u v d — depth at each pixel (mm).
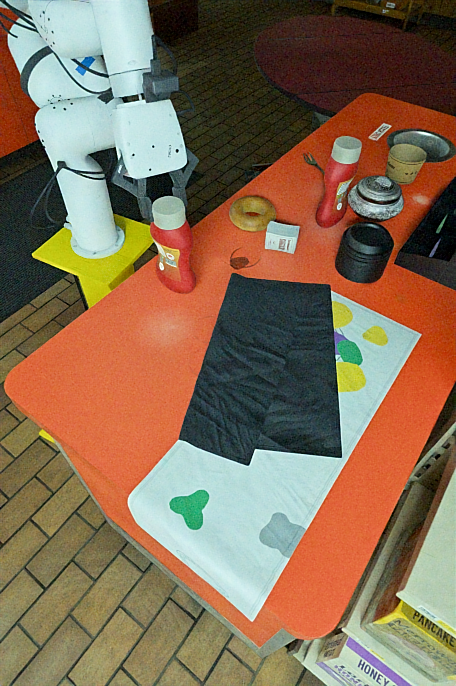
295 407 682
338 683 1043
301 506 589
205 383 699
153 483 605
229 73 3623
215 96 3350
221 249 915
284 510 585
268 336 768
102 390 698
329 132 1234
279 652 1201
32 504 1438
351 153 825
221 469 619
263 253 909
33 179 2607
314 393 698
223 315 784
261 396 691
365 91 1682
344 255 839
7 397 1687
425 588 593
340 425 664
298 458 631
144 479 608
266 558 549
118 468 619
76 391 697
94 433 652
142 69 623
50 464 1523
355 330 782
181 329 779
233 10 4645
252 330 777
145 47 594
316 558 550
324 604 519
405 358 745
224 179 2644
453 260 812
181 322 789
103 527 1397
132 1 566
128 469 618
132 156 654
